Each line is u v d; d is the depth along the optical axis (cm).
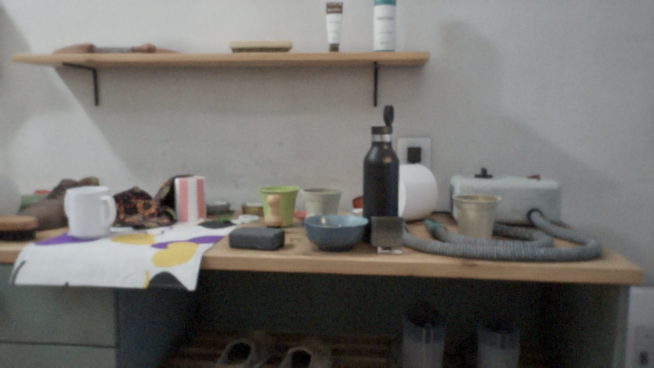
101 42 148.8
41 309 105.6
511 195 123.3
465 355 123.3
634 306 135.0
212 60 129.0
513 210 123.7
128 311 109.5
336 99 143.8
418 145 142.0
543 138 139.3
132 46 135.3
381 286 145.1
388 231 100.1
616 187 138.9
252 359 119.9
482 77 139.1
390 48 130.3
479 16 137.3
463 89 140.0
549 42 136.3
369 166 106.1
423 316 115.8
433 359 107.4
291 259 98.7
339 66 142.2
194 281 97.0
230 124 147.7
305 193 119.0
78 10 148.4
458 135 141.5
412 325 108.6
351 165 145.5
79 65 141.6
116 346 106.0
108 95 150.5
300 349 119.8
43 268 100.9
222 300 150.5
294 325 149.1
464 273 95.6
